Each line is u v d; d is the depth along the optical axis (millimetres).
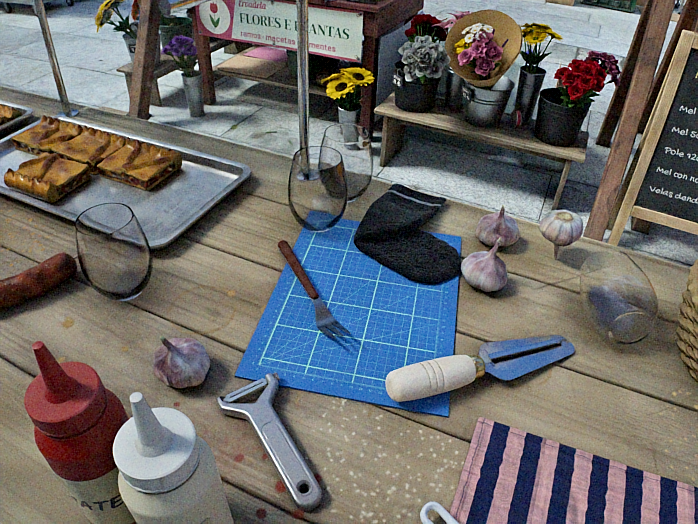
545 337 590
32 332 572
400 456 477
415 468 468
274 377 522
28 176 772
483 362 532
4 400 499
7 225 725
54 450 309
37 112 1024
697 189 1851
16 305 603
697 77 1682
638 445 488
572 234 660
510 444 488
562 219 663
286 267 672
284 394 526
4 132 940
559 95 2310
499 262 643
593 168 2744
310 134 2904
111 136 879
